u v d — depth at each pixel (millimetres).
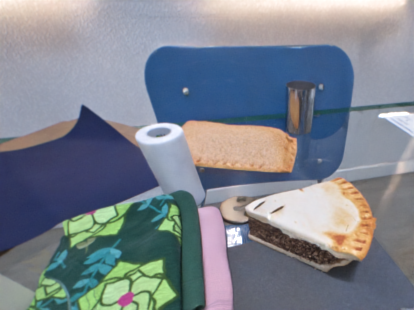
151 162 213
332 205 206
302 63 431
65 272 176
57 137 337
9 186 260
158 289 155
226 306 171
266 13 845
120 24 765
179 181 231
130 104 938
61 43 761
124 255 179
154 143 198
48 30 732
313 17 891
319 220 194
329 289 196
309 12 876
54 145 323
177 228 195
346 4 889
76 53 787
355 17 927
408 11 961
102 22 751
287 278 201
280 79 442
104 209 208
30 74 794
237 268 206
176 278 163
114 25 763
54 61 787
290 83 354
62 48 770
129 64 846
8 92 813
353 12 913
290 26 892
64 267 180
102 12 735
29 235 218
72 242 200
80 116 336
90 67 823
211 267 189
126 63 842
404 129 401
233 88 437
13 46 737
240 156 309
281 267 208
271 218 192
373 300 190
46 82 821
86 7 719
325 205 206
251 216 202
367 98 1198
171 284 159
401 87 1204
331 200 211
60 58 786
